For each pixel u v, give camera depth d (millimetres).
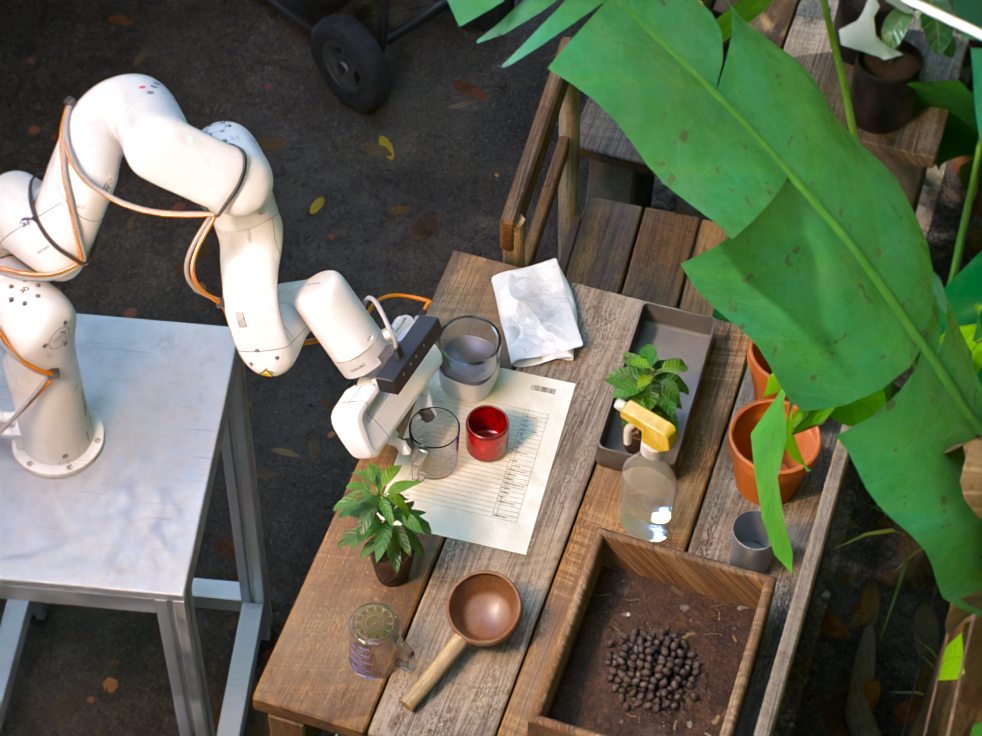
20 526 2869
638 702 2696
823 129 1943
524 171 3306
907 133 3652
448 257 4245
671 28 1863
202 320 4137
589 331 3127
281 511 3868
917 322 1991
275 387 4040
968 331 2469
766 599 2733
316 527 3848
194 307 4157
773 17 4087
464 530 2909
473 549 2892
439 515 2923
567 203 3741
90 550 2847
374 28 4644
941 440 1992
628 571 2832
